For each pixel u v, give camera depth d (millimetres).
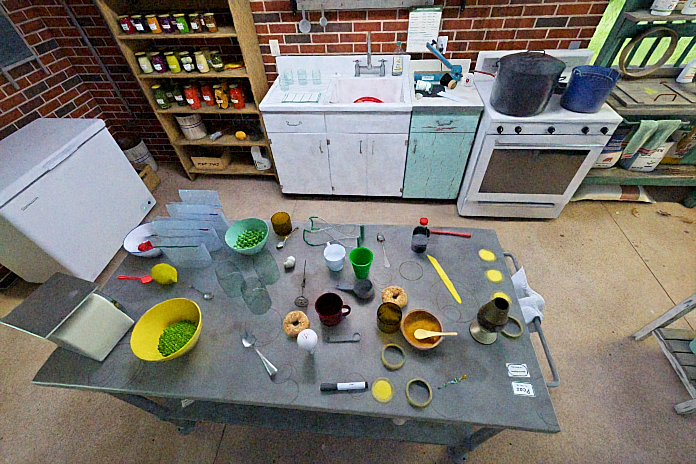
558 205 2352
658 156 2305
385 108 2060
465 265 1140
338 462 1470
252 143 2691
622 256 2233
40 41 2406
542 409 811
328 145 2325
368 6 2139
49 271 2087
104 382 903
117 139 3052
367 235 1264
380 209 2681
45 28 2441
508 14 2117
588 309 1959
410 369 893
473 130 2131
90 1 2289
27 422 1644
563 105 1927
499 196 2326
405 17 2182
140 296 1104
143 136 3126
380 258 1179
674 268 2145
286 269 1161
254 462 1483
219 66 2271
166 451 1528
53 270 2072
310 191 2682
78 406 1687
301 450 1508
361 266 1029
